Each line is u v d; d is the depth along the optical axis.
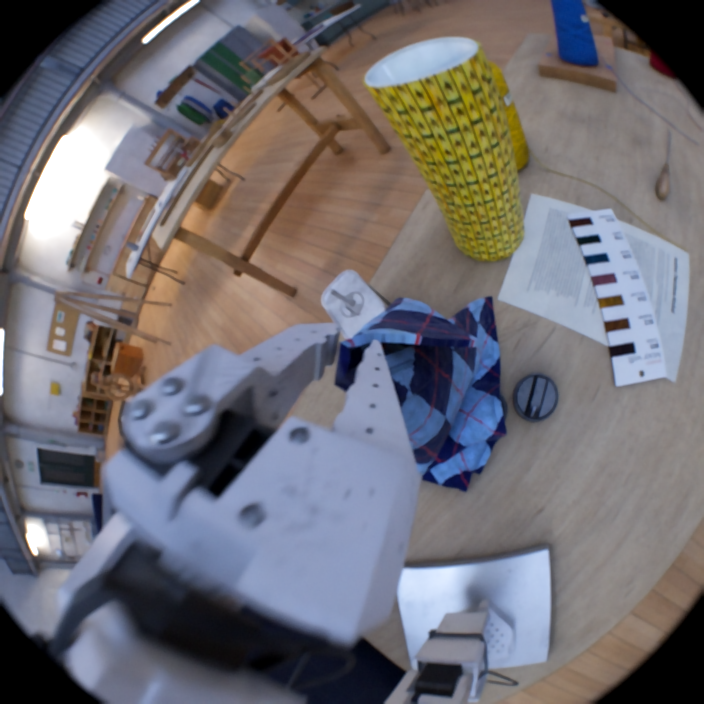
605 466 0.176
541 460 0.219
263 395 0.076
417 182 1.369
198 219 3.408
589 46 0.130
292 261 1.791
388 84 0.119
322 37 3.336
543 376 0.229
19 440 3.073
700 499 0.083
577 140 0.232
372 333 0.116
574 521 0.178
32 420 3.352
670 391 0.145
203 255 2.812
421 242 0.353
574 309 0.228
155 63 2.179
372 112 1.801
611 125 0.192
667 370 0.150
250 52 2.905
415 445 0.179
